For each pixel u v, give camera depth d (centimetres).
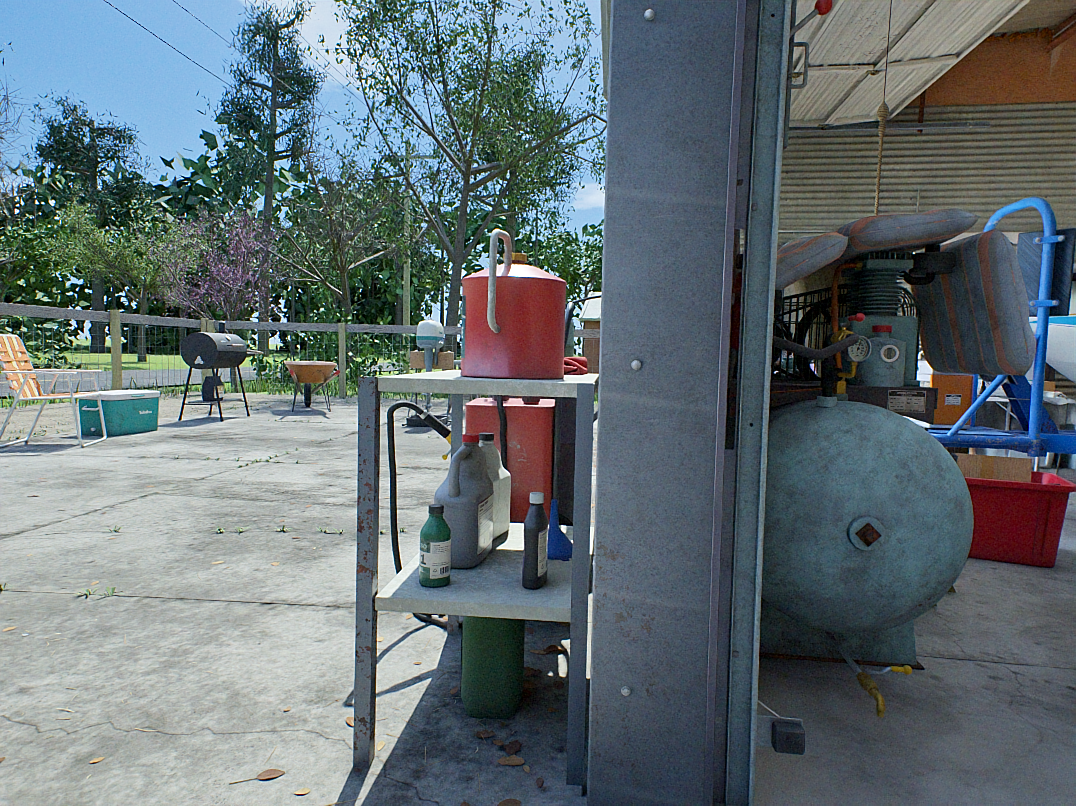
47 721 163.7
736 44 120.6
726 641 135.9
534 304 147.1
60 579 259.2
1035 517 304.5
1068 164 692.8
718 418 124.8
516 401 249.2
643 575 128.3
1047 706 182.9
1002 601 260.8
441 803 135.7
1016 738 166.8
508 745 155.0
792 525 173.5
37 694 175.9
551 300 149.6
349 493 418.5
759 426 132.4
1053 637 228.8
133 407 670.7
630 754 130.6
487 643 163.8
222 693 176.5
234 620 222.7
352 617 226.5
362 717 146.3
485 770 146.3
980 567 302.8
